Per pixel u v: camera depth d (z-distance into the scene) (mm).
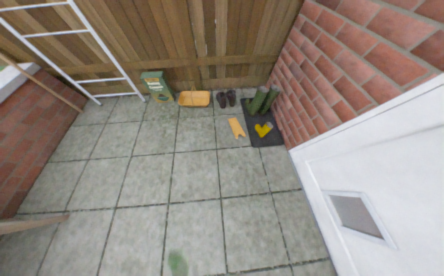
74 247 696
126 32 861
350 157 547
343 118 555
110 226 760
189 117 1240
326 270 644
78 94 1278
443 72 290
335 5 540
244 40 993
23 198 829
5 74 848
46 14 719
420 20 317
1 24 725
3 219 699
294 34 826
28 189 858
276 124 1147
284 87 999
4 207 738
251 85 1472
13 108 821
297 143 897
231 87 1472
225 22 868
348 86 522
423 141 337
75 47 911
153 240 721
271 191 870
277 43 1041
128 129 1157
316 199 753
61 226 749
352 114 516
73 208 806
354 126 514
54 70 1022
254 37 980
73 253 681
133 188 878
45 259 662
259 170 947
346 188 573
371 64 438
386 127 412
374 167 460
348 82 521
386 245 426
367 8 429
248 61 1139
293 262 666
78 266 651
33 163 901
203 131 1142
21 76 859
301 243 710
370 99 451
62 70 1031
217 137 1107
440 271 308
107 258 673
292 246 703
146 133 1132
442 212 307
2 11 674
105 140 1092
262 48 1071
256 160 990
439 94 299
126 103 1343
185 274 643
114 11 750
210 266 661
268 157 1003
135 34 879
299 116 850
